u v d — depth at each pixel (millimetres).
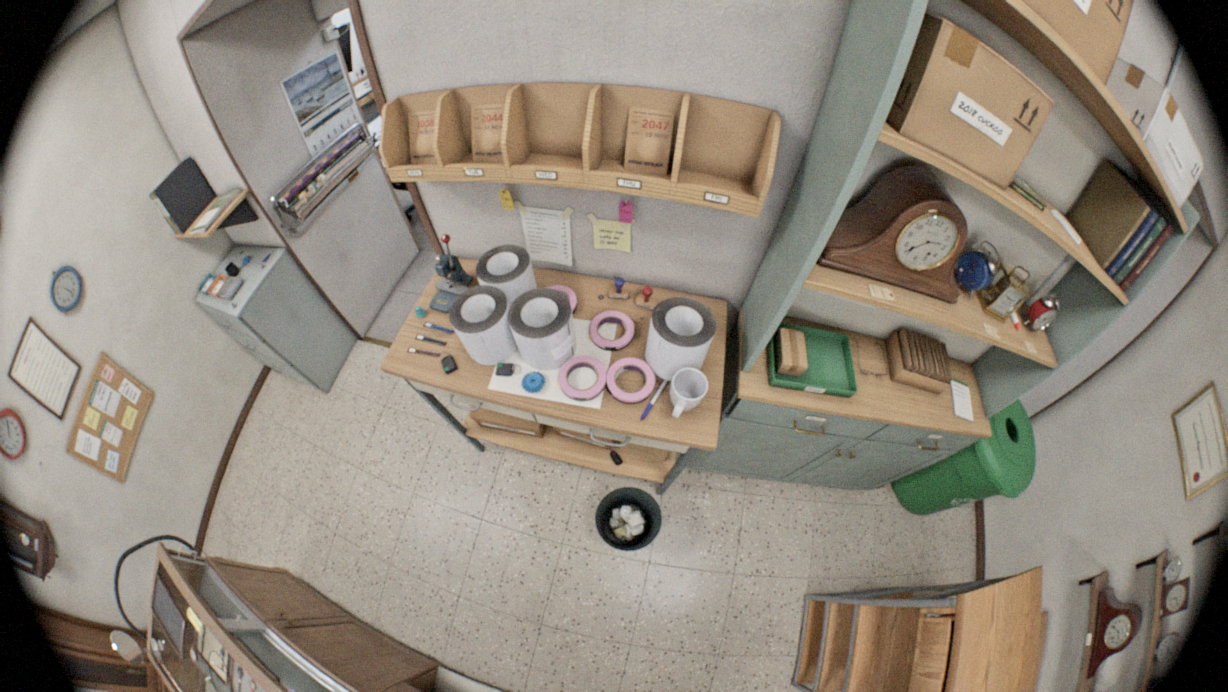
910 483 1425
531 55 584
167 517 876
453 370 935
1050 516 813
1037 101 196
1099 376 677
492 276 921
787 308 710
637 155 716
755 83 552
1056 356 551
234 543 1209
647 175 738
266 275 1244
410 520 1489
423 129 735
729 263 973
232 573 734
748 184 738
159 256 856
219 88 600
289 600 883
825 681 895
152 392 884
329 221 1557
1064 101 220
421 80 641
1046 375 587
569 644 1228
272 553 1249
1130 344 465
